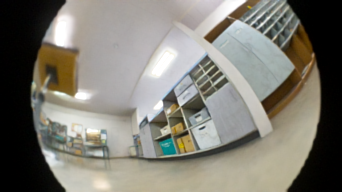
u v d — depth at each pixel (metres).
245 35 0.935
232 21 1.200
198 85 1.033
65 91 0.188
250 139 0.544
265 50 0.704
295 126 0.125
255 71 0.862
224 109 0.741
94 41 1.485
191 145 1.023
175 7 1.570
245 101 0.612
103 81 2.811
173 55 2.932
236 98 0.666
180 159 1.117
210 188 0.218
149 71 3.315
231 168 0.314
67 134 1.993
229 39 1.178
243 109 0.603
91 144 2.779
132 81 3.439
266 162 0.155
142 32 1.976
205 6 1.604
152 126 1.854
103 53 1.958
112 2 0.864
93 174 0.388
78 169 0.318
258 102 0.518
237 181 0.176
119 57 2.348
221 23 1.351
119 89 3.533
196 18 1.960
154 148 1.569
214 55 0.904
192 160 0.878
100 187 0.197
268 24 0.574
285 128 0.221
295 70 0.329
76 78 0.217
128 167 1.056
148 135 1.807
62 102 2.145
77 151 1.932
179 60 3.292
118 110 4.931
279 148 0.150
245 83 0.626
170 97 1.582
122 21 1.468
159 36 2.254
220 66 0.839
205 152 0.864
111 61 2.325
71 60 0.144
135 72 3.117
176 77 4.093
